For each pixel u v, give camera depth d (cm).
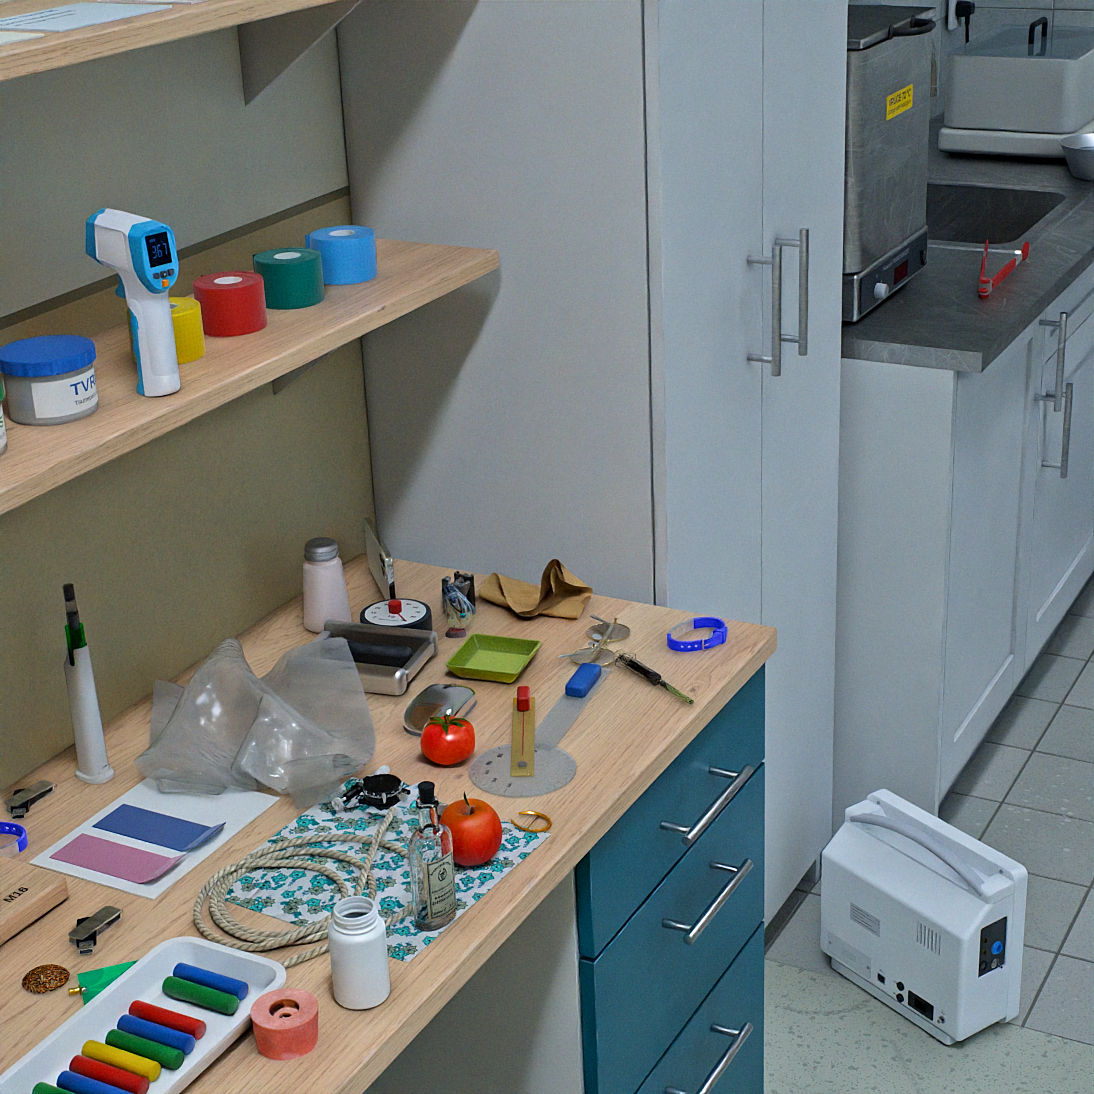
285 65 212.7
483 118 225.1
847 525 294.2
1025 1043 274.2
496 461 241.8
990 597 319.3
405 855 182.9
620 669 218.2
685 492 236.9
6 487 160.0
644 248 221.2
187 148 209.6
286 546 237.5
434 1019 210.0
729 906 229.4
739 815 227.7
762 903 239.9
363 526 252.4
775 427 260.8
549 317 230.6
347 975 160.4
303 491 239.0
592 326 228.2
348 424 245.6
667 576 236.1
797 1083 268.2
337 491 245.7
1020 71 383.4
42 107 189.3
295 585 240.5
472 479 244.6
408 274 217.5
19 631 197.6
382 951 160.9
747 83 234.8
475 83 223.9
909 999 277.2
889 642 298.0
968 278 310.3
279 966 162.9
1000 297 299.6
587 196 222.3
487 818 179.0
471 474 244.4
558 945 197.5
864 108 278.1
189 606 222.1
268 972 163.3
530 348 233.4
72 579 203.6
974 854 272.4
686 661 219.4
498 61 221.5
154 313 177.1
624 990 204.5
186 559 220.3
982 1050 273.2
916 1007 276.5
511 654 221.6
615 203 220.9
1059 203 362.7
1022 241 329.4
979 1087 265.9
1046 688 373.1
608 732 204.7
